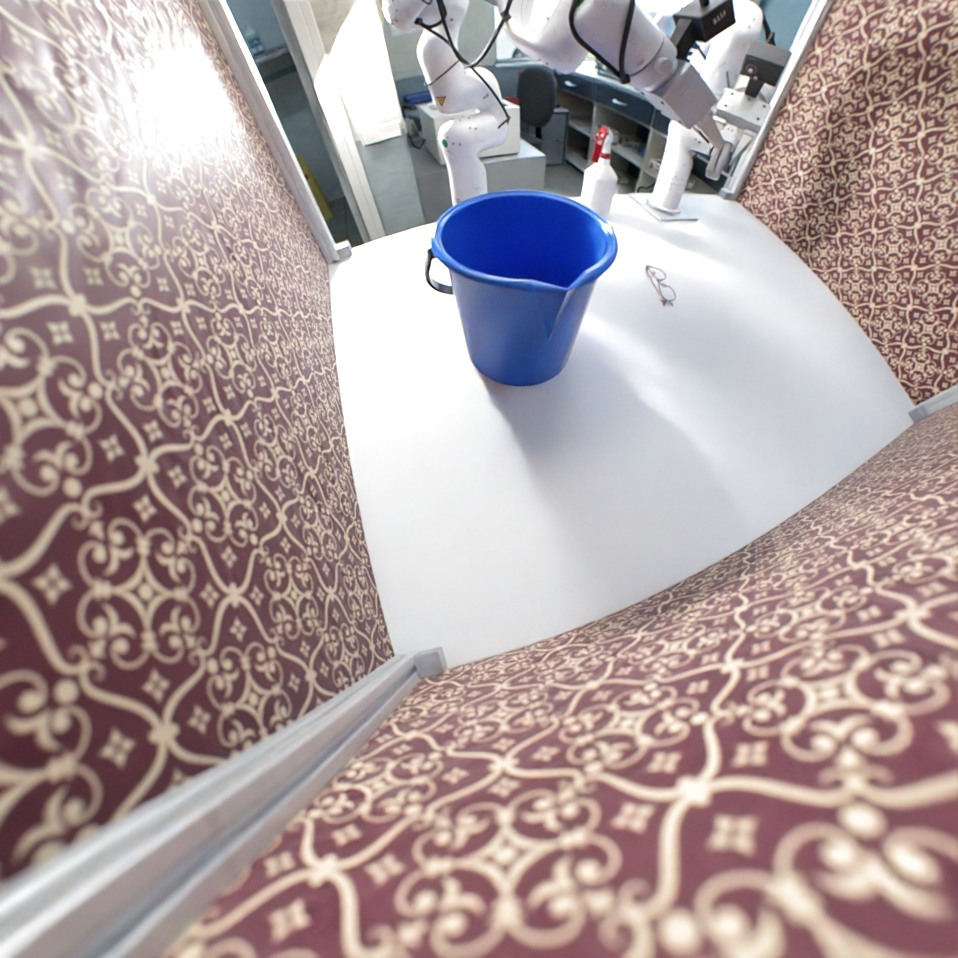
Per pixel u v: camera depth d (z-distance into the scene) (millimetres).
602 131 537
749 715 99
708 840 52
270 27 959
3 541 61
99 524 113
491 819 102
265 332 372
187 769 100
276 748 156
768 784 59
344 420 625
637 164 1543
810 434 498
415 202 1151
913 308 397
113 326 138
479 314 450
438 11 275
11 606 58
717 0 123
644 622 339
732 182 765
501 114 503
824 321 594
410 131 1206
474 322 479
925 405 422
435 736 216
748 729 91
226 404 262
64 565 87
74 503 100
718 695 130
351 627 372
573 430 564
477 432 583
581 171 2195
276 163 506
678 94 222
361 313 726
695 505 492
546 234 490
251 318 340
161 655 123
